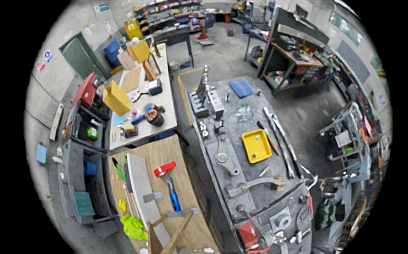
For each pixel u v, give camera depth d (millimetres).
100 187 956
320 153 1239
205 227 435
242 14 2643
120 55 906
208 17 1745
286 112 1611
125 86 945
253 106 650
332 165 1082
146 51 1080
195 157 1387
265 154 522
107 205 847
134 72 1040
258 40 2856
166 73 967
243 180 470
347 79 1475
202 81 519
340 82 1948
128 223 361
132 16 2304
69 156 512
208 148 546
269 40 1171
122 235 749
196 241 387
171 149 639
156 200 505
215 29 3299
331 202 670
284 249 201
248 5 2657
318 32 812
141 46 971
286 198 406
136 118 714
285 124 1520
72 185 389
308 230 239
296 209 360
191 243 379
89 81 1096
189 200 511
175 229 424
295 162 468
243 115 626
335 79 2015
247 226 366
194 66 2129
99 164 1126
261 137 560
